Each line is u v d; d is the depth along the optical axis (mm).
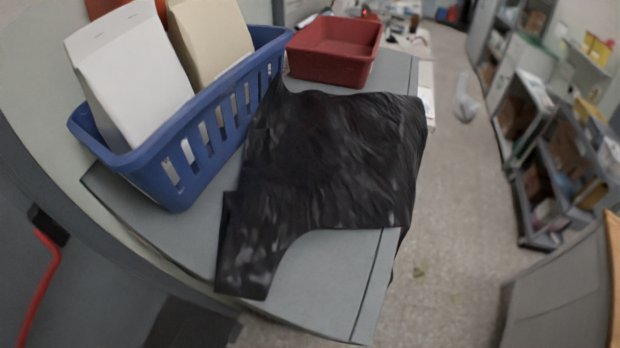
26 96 141
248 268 193
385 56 537
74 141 241
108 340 491
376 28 529
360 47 558
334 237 238
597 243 482
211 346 938
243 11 544
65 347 294
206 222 243
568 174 1081
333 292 200
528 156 1656
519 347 623
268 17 662
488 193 1637
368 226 241
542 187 1267
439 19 4912
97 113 167
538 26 1696
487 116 2353
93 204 294
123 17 154
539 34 1749
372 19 1299
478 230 1426
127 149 198
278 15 665
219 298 843
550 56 1499
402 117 358
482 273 1215
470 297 1121
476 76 3058
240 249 200
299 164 297
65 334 312
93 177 272
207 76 275
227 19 275
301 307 190
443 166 1822
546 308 613
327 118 345
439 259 1306
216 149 264
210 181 276
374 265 220
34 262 266
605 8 657
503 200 1587
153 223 235
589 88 1045
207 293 744
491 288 1139
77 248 417
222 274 181
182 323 975
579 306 424
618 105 804
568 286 550
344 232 242
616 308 231
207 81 277
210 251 221
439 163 1843
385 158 299
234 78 229
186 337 947
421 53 1138
